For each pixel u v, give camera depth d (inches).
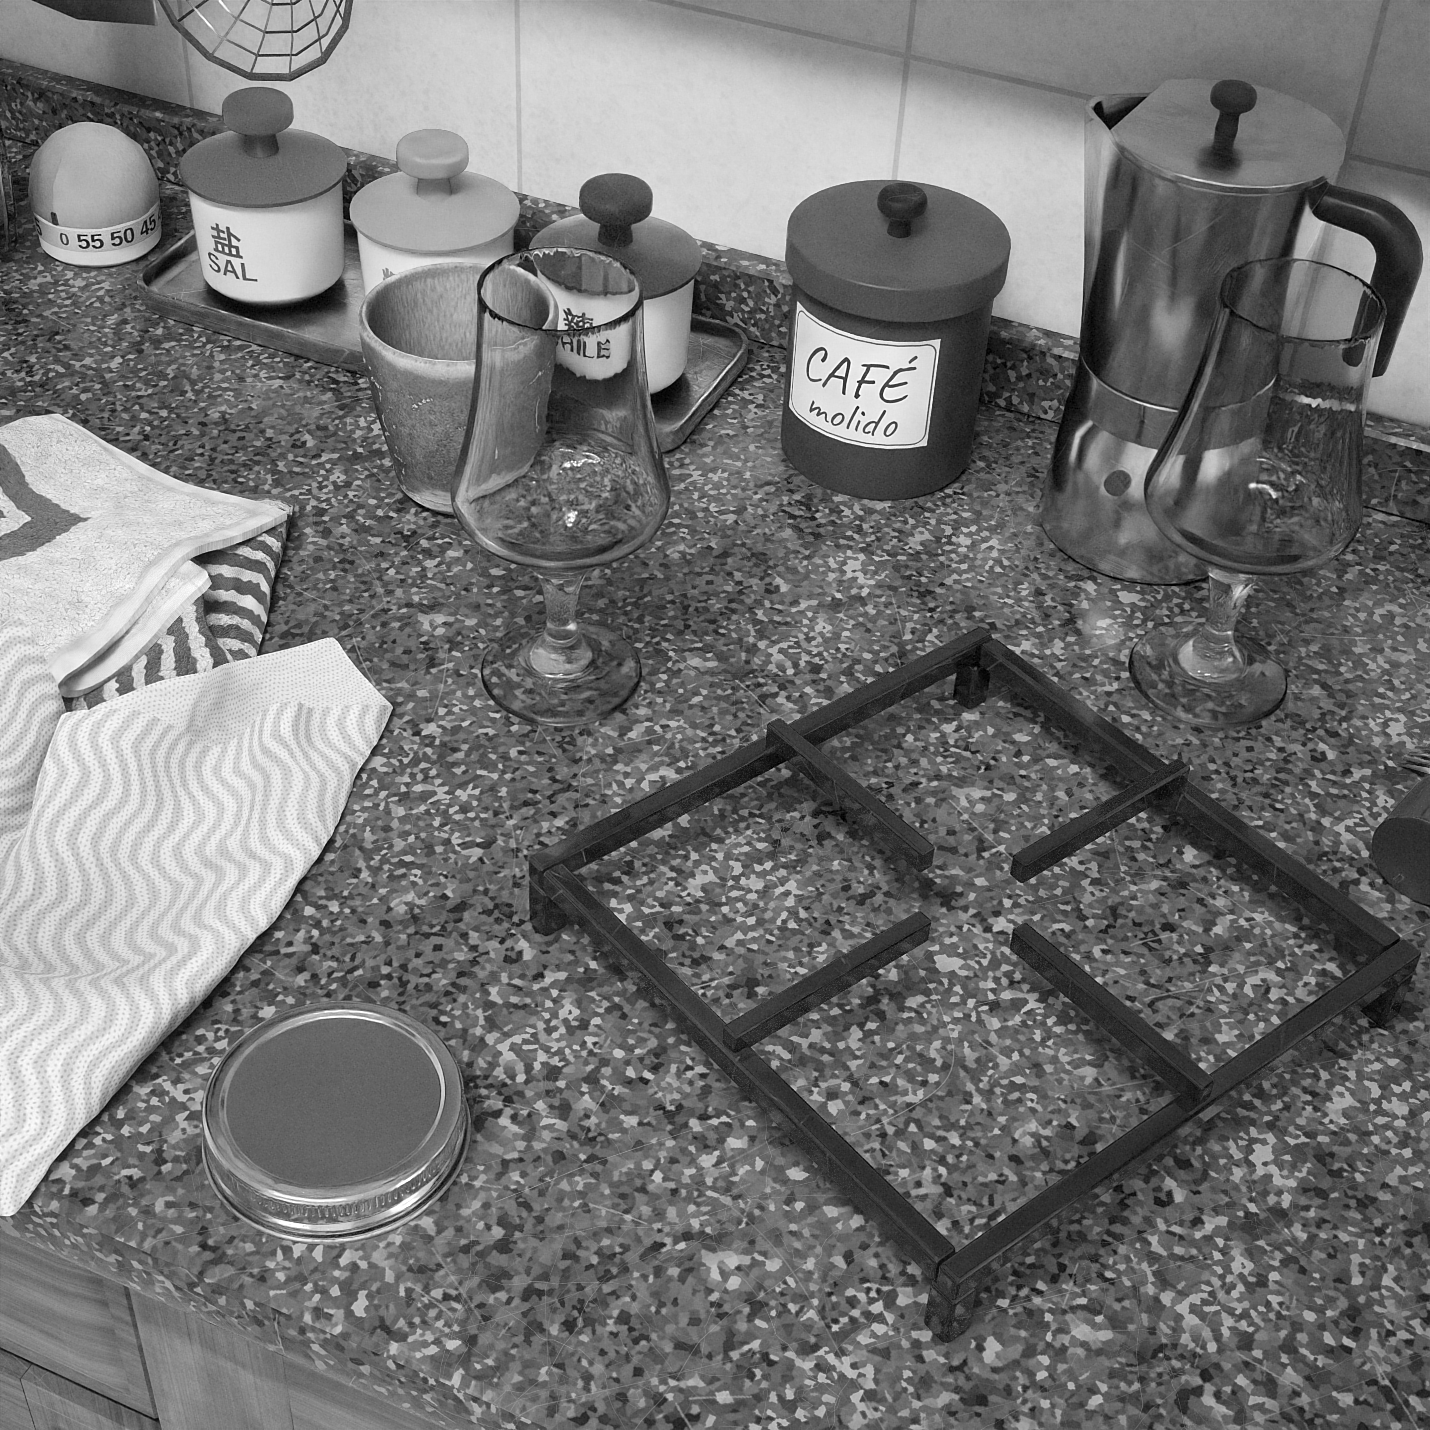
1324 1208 27.67
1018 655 33.70
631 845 32.07
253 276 41.81
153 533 35.22
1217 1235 27.29
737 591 36.76
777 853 32.08
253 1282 26.20
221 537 35.43
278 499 37.26
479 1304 26.10
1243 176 32.50
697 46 40.30
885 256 36.59
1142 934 31.15
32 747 31.15
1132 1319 26.32
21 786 31.12
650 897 31.29
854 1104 28.62
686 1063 29.02
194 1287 26.49
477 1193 27.30
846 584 37.03
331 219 41.89
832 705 32.62
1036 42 37.52
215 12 44.43
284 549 37.11
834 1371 25.61
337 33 39.49
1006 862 32.13
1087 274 35.55
